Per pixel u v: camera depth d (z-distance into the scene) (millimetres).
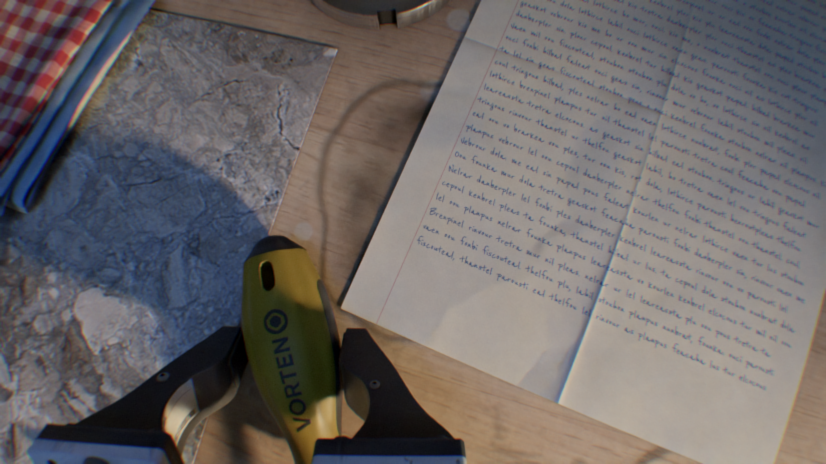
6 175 216
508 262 215
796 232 210
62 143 238
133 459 124
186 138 234
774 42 228
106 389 213
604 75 229
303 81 236
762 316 204
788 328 203
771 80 224
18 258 228
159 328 217
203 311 218
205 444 208
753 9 232
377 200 224
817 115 220
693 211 215
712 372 201
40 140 224
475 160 224
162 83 240
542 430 202
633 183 219
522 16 237
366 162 228
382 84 235
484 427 204
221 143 232
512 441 202
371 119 232
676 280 210
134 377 214
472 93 231
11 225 231
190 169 231
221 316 217
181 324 217
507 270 215
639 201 217
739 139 220
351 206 224
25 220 231
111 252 225
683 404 200
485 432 203
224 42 243
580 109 226
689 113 223
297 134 231
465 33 238
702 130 221
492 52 234
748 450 194
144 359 215
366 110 233
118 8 234
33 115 222
